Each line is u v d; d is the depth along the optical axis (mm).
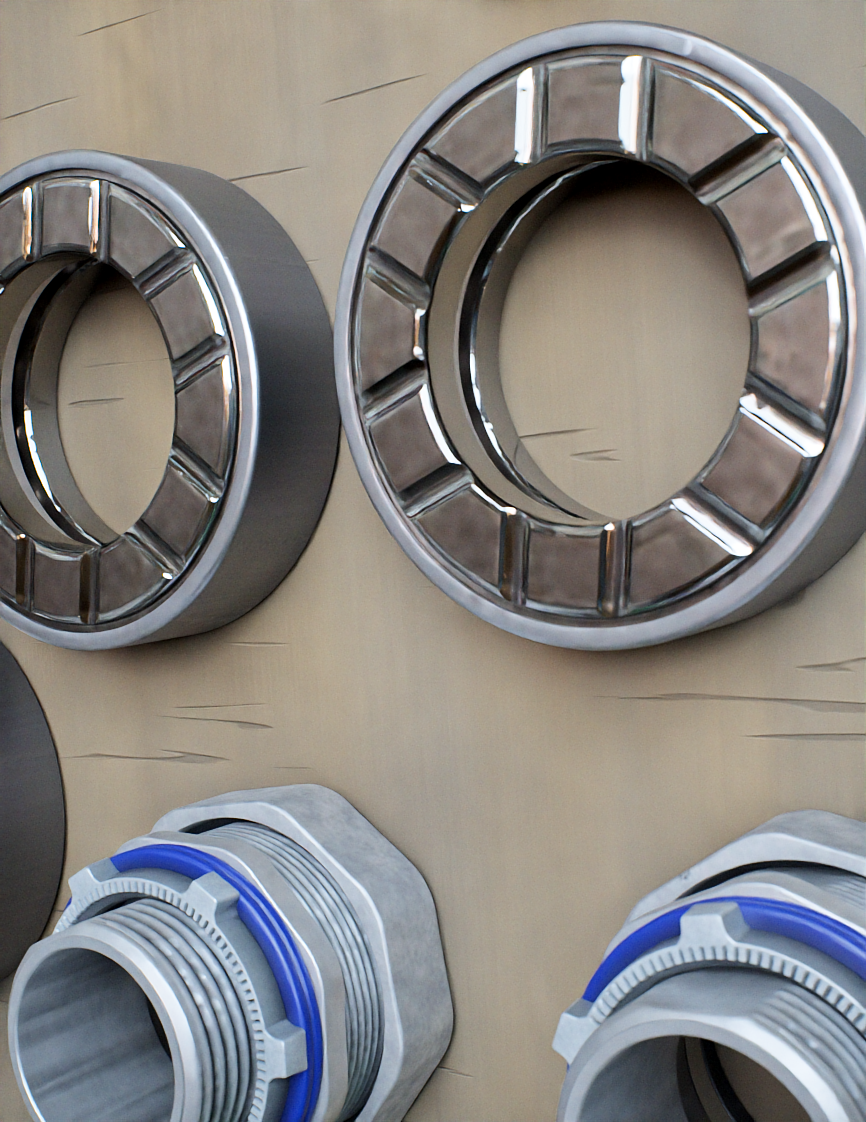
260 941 195
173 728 238
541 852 205
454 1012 214
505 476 196
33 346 239
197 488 207
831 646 181
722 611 169
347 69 212
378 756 218
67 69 240
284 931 196
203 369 205
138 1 231
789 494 163
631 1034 152
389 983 203
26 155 246
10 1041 201
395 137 208
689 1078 185
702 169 165
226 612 222
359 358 191
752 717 187
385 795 218
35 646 253
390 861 212
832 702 182
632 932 167
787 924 157
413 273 186
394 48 207
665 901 181
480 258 195
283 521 212
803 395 161
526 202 191
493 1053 211
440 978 211
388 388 189
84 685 248
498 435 197
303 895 203
